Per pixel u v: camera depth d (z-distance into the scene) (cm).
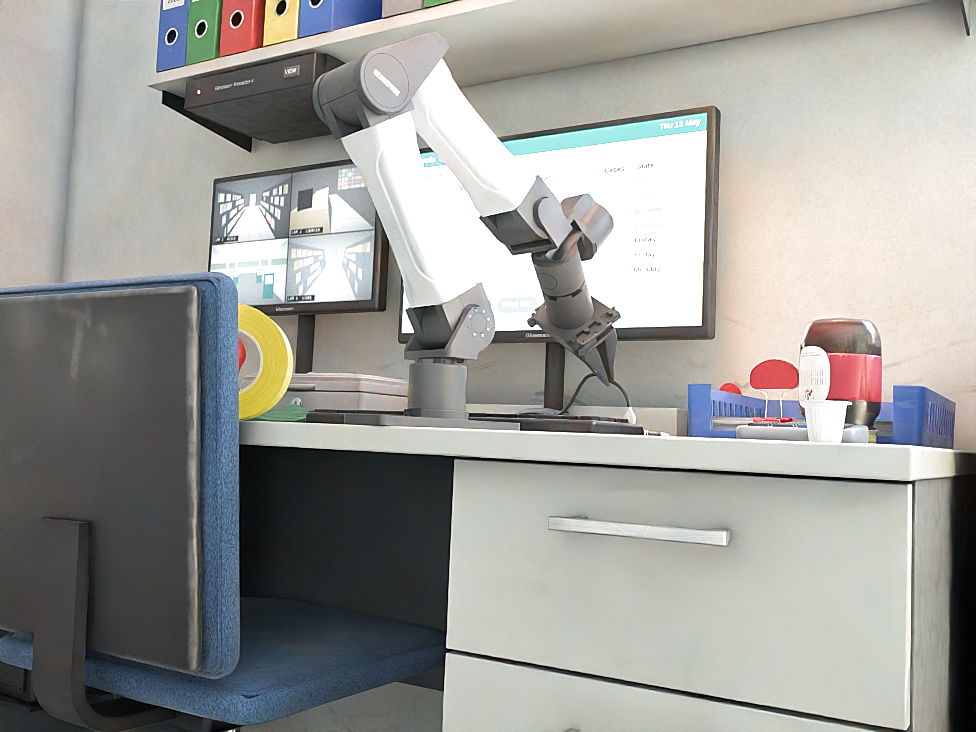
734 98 153.5
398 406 157.7
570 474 88.2
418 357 105.0
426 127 104.8
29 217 233.1
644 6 143.9
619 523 80.9
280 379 116.9
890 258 139.2
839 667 74.8
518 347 170.3
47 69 237.2
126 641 104.6
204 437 101.6
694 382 153.0
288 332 199.1
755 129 151.3
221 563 101.3
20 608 114.5
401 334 166.5
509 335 155.2
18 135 230.7
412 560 170.5
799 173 147.1
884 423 104.2
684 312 140.0
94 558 107.3
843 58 145.1
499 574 91.1
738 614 79.2
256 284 185.5
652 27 151.0
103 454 106.5
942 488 88.5
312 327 185.4
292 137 195.7
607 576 85.4
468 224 161.0
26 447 113.8
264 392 116.6
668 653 82.0
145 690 109.7
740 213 151.4
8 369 115.6
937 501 85.5
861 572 74.5
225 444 101.3
